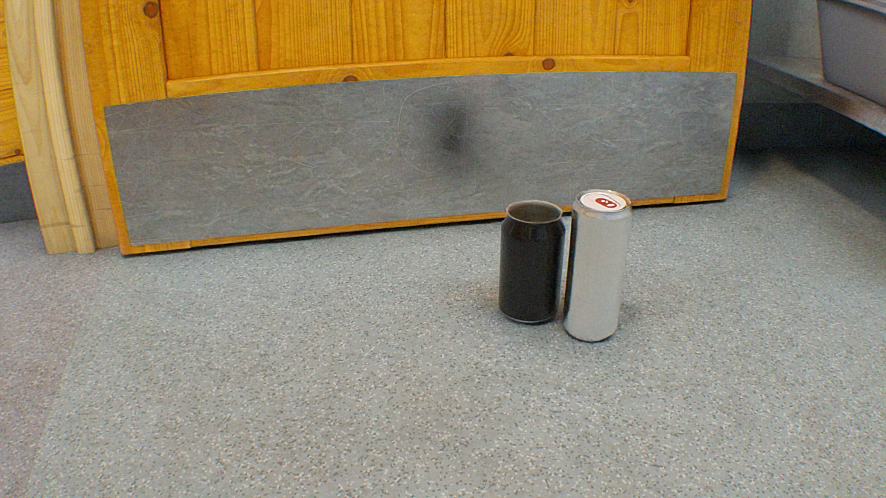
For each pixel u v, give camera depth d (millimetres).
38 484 443
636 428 531
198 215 799
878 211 946
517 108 826
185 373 595
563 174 882
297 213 827
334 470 491
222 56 731
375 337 656
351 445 517
